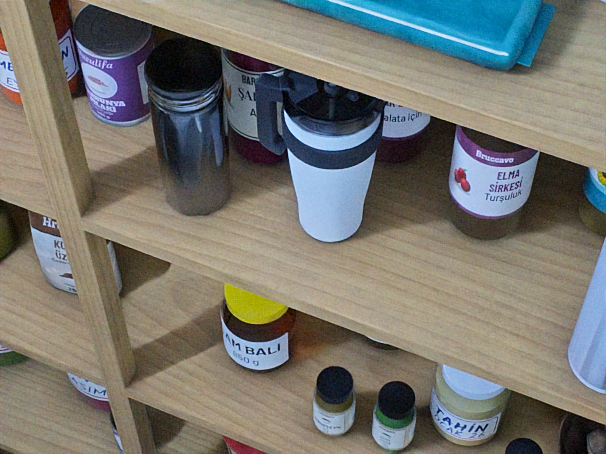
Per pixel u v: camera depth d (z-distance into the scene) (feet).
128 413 5.259
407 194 4.136
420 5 2.942
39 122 3.728
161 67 3.645
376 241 4.035
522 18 2.925
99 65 4.053
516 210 3.904
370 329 3.881
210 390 5.061
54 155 3.843
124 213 4.101
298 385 5.071
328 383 4.710
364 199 3.944
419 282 3.950
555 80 2.943
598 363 3.617
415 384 5.071
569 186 4.150
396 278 3.958
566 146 2.865
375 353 5.150
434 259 3.996
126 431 5.433
